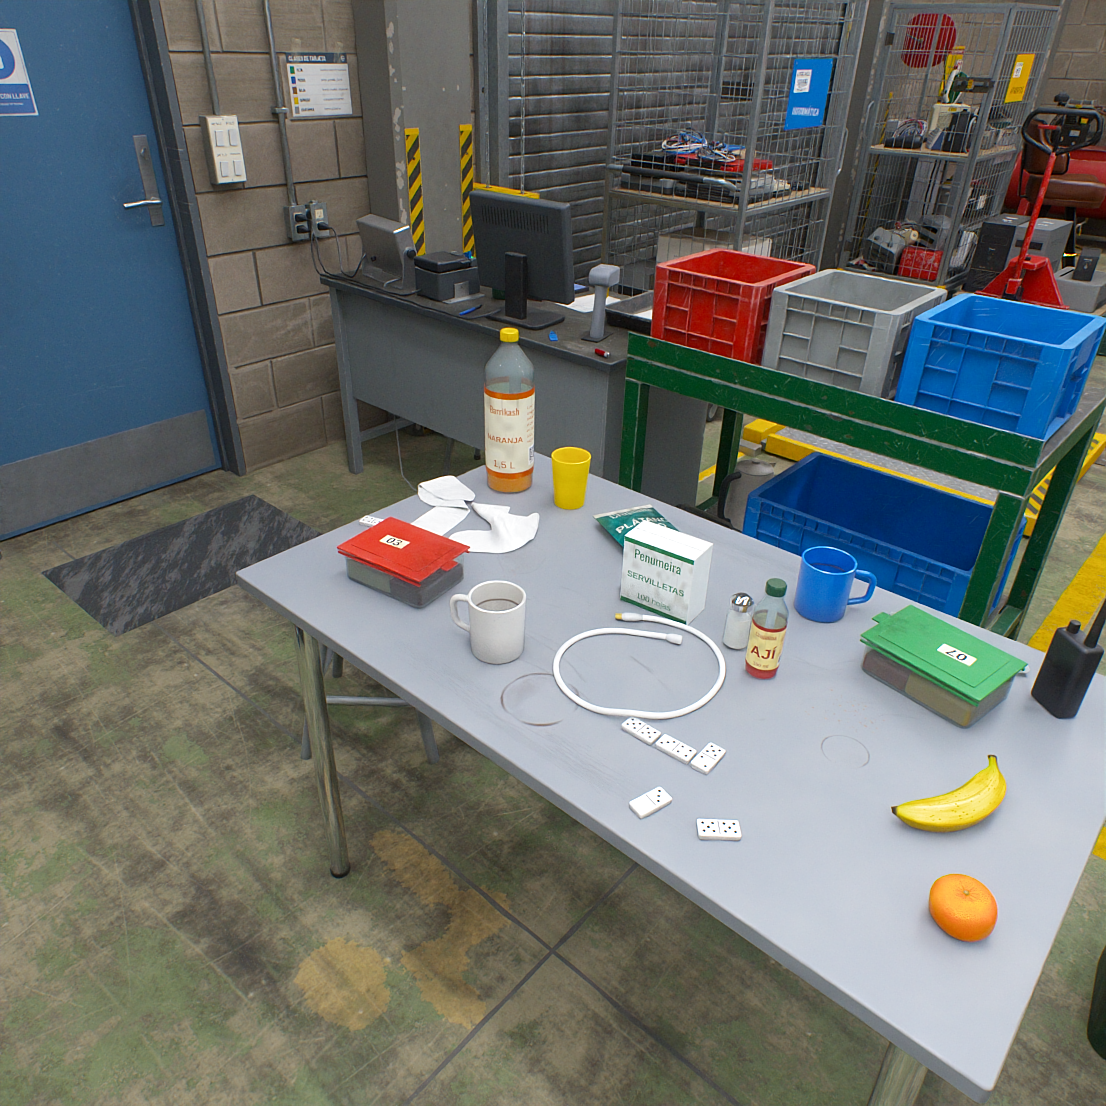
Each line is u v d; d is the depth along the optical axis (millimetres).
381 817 1921
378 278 3005
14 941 1651
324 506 3162
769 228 5646
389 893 1754
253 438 3343
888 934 871
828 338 1943
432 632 1285
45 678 2302
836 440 1943
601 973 1617
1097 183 5630
